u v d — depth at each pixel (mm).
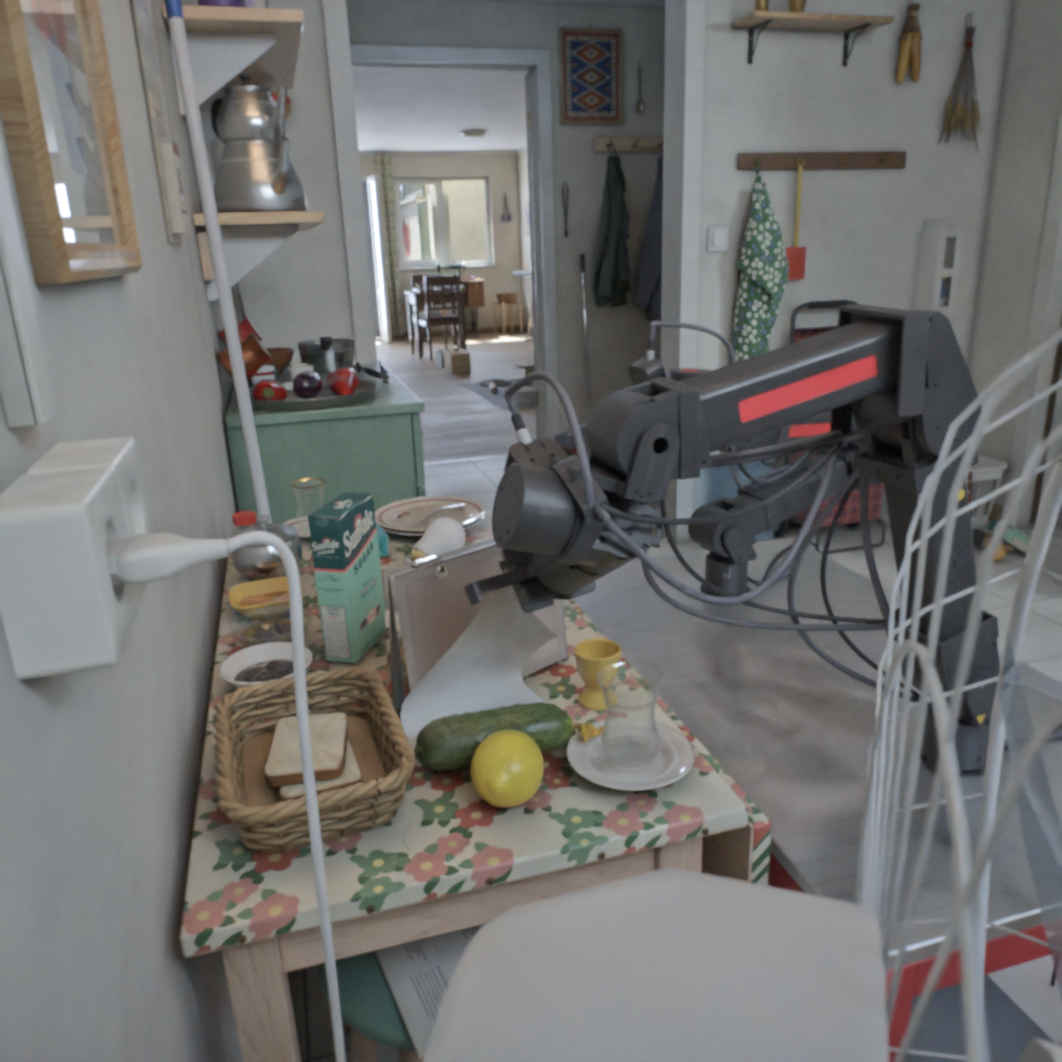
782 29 3048
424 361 9534
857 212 3345
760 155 3149
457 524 1280
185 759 773
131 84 977
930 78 3269
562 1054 175
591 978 184
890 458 719
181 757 753
